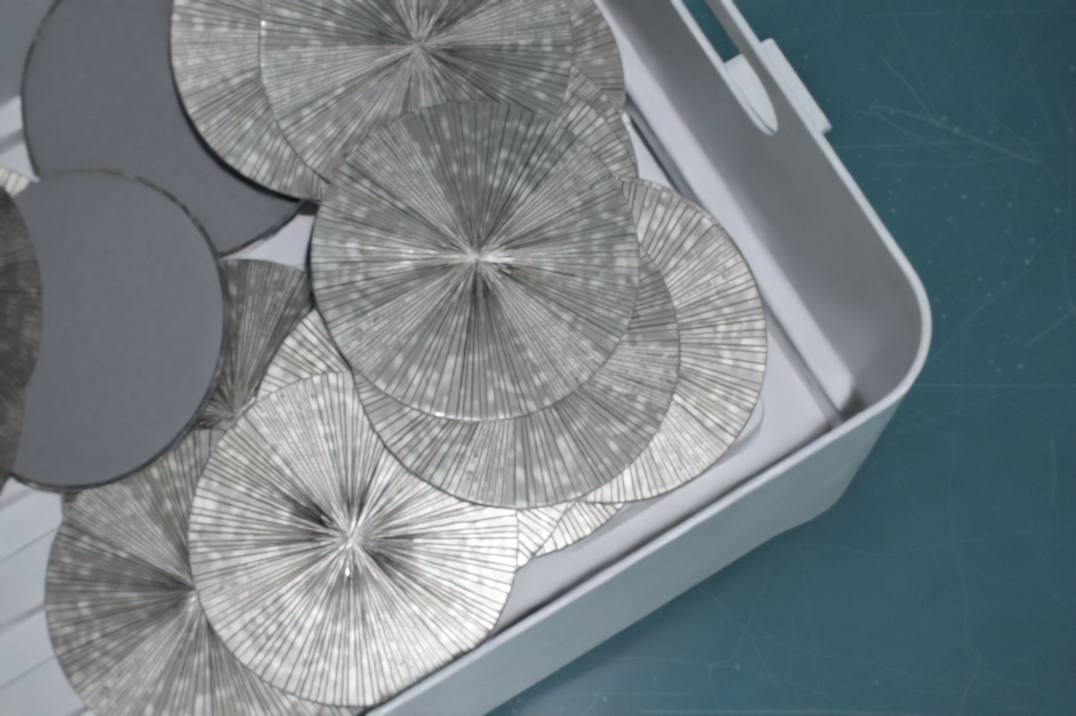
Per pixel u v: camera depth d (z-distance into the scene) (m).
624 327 0.875
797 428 0.921
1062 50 0.980
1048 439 0.940
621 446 0.868
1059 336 0.950
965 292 0.954
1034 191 0.965
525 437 0.866
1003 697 0.915
